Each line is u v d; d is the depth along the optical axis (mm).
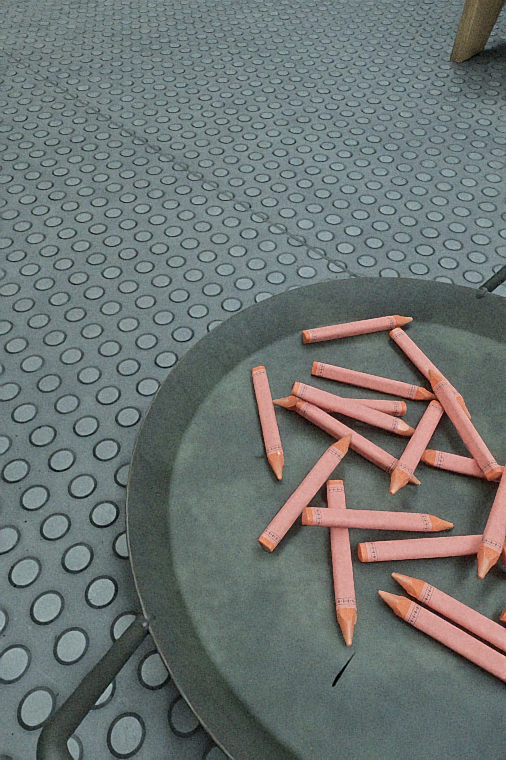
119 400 429
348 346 460
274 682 290
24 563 345
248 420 405
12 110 754
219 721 258
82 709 208
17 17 988
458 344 465
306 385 395
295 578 327
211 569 329
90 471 388
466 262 541
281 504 359
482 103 770
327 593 321
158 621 284
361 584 325
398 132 717
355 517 331
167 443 376
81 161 668
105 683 228
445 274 529
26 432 409
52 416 419
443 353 457
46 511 368
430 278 526
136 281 523
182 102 774
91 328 481
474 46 861
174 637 285
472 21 817
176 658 274
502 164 663
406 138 706
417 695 288
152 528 331
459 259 545
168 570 322
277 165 663
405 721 280
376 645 303
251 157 676
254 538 343
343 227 580
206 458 382
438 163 665
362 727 278
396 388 419
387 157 675
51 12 1007
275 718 279
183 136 710
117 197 617
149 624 277
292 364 444
